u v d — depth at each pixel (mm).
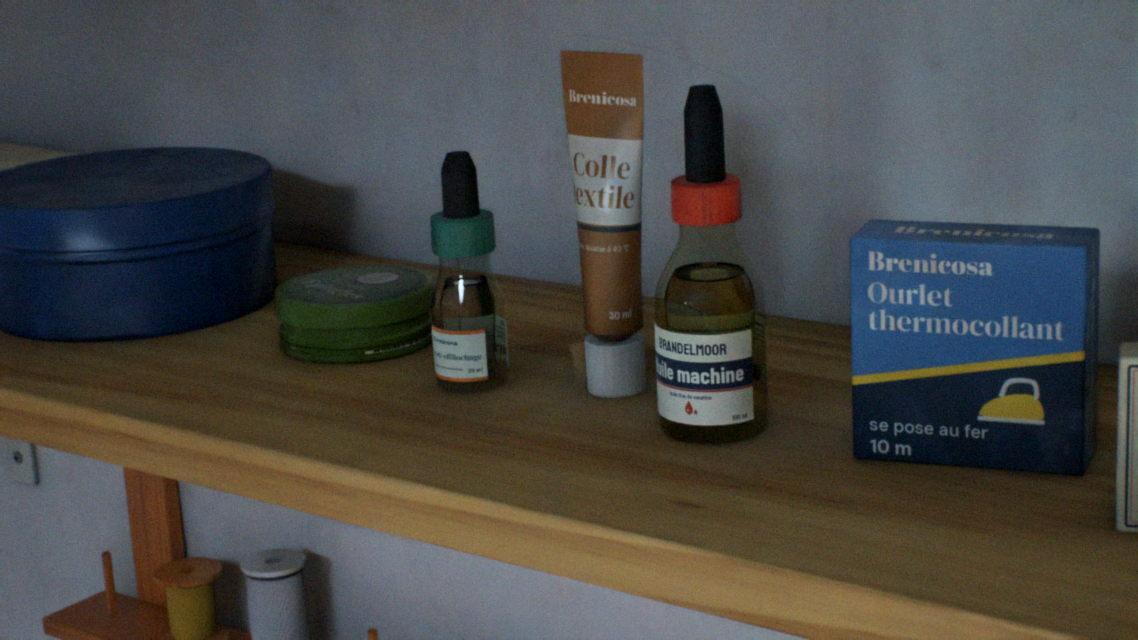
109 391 787
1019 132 758
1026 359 646
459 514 665
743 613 605
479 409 744
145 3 1024
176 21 1014
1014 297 642
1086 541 601
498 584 975
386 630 1030
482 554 663
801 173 819
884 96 788
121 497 1133
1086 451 651
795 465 673
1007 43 753
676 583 617
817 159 813
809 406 729
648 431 712
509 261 922
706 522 630
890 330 659
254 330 858
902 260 652
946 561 592
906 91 782
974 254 643
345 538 1032
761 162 829
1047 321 640
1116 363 758
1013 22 749
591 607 943
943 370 656
